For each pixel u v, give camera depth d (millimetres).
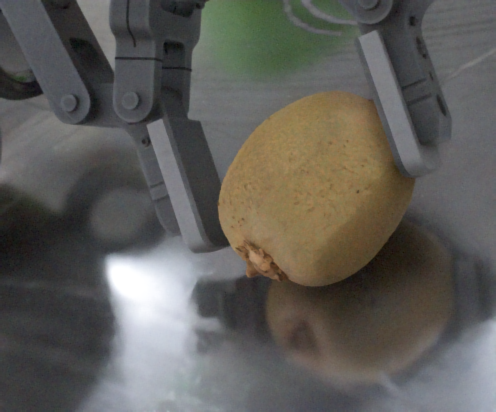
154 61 351
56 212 420
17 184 439
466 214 356
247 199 335
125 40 354
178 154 350
